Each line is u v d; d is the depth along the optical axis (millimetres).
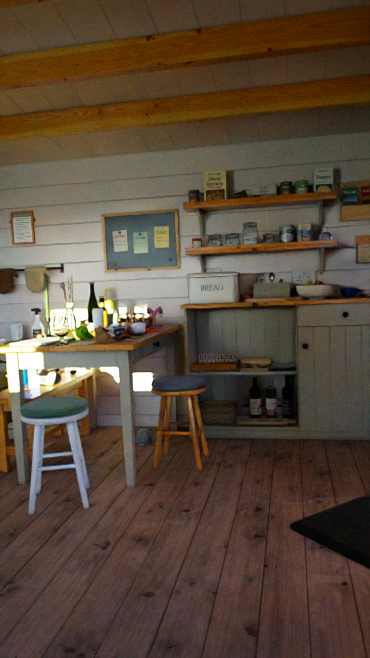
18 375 2831
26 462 2907
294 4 2255
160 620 1670
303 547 2084
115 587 1865
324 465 2977
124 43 2468
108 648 1552
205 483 2790
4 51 2560
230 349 3772
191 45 2413
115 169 3814
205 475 2905
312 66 2718
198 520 2360
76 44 2512
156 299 3850
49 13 2293
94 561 2046
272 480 2790
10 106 3087
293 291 3663
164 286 3830
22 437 2867
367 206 3471
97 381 3998
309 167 3564
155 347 3281
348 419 3357
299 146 3562
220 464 3083
